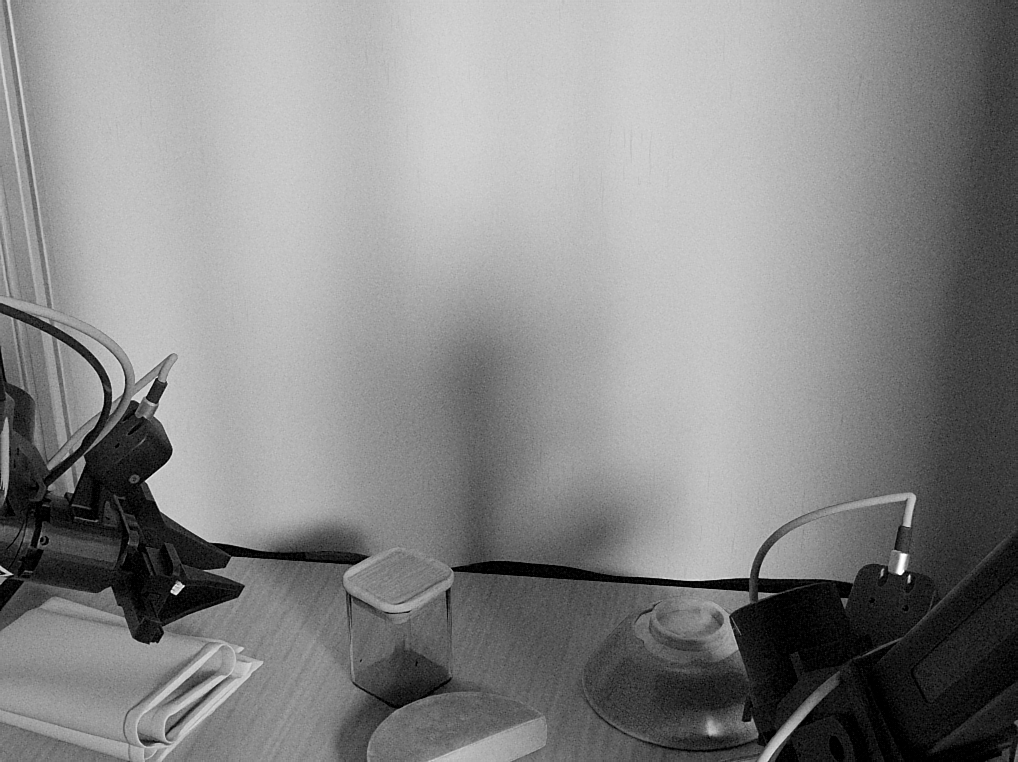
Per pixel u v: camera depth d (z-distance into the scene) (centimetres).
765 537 121.4
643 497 120.0
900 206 107.8
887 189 107.6
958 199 106.1
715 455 117.8
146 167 114.0
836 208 108.8
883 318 111.8
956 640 60.3
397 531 124.0
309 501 125.2
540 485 122.0
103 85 111.0
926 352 111.5
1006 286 108.8
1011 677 57.4
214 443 124.2
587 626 116.5
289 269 116.2
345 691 108.5
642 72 105.1
